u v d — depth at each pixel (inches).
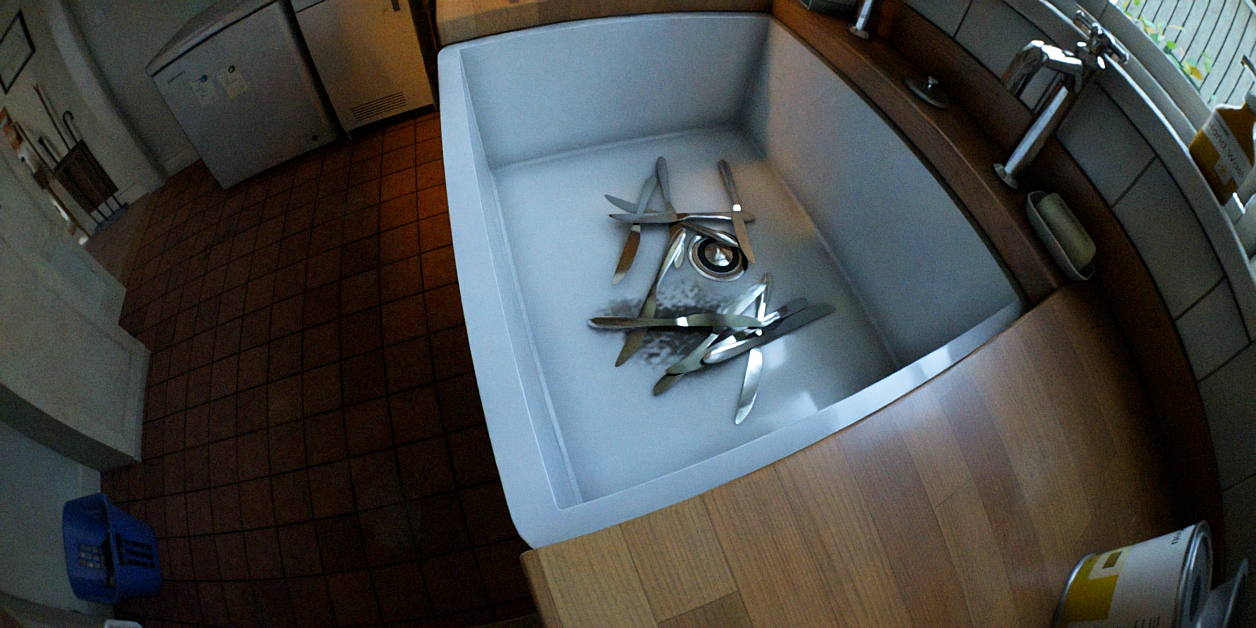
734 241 23.84
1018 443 8.36
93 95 31.71
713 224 24.89
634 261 23.29
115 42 29.57
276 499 36.52
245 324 46.88
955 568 6.91
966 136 15.26
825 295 22.93
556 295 22.03
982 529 7.31
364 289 50.78
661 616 6.70
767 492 7.93
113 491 29.74
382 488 39.17
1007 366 9.51
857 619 6.55
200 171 63.32
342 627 30.89
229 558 31.48
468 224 12.82
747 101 27.91
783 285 23.08
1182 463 6.44
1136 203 8.79
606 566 7.14
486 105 22.05
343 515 37.14
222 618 27.14
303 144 60.33
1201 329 6.00
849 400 10.63
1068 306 10.86
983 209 13.98
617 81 23.71
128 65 36.10
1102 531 6.67
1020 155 12.57
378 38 51.90
